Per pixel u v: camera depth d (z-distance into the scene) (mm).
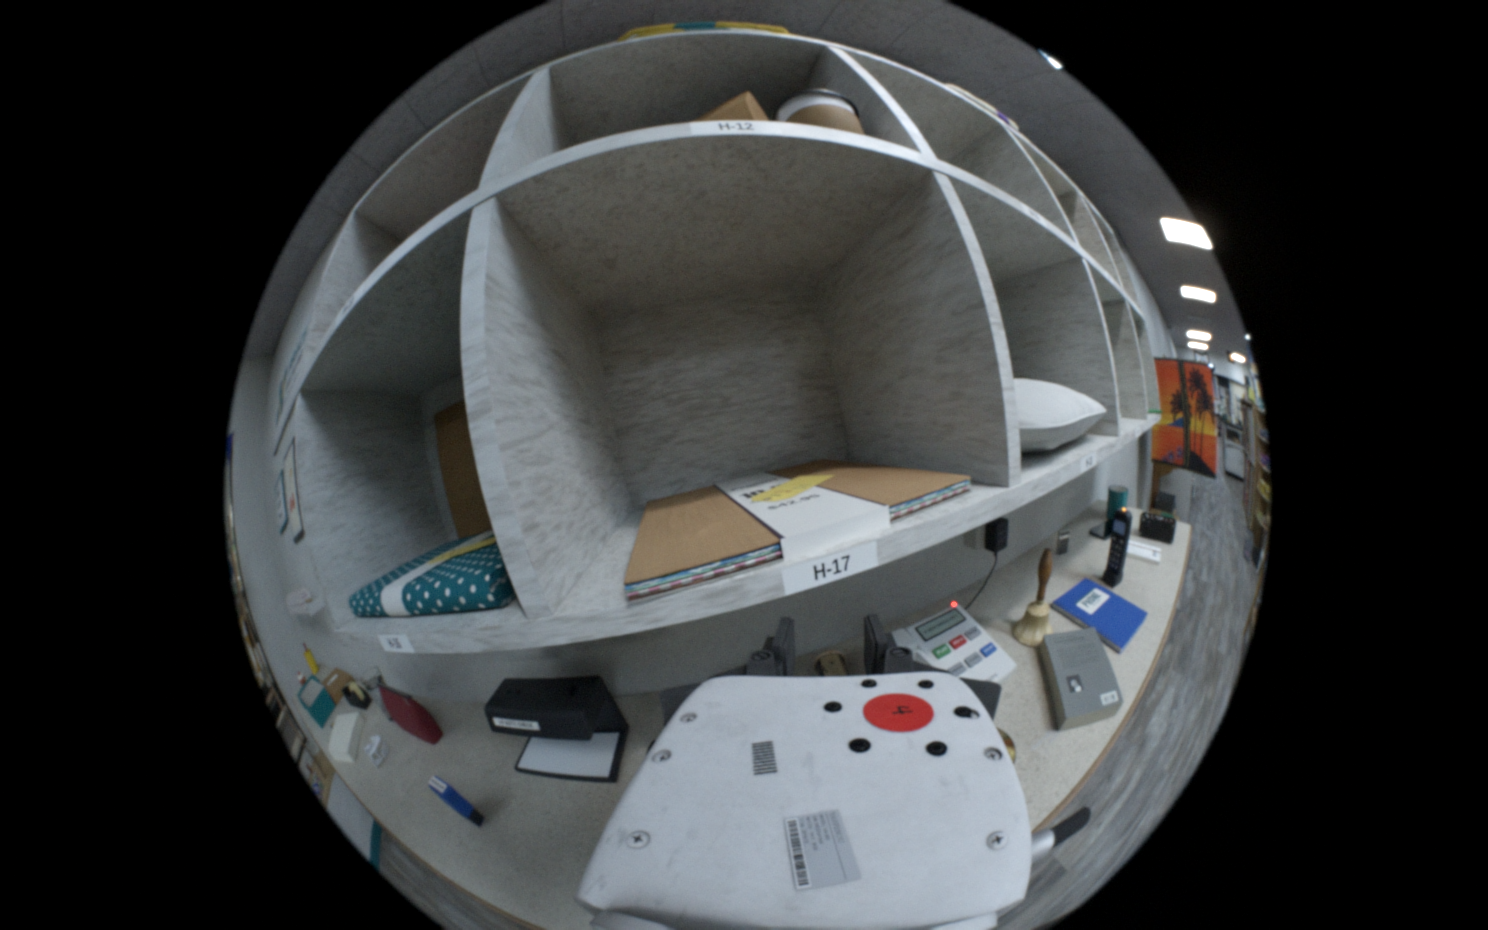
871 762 53
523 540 146
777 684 98
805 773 53
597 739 372
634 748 369
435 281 143
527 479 162
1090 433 299
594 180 134
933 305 224
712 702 89
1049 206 190
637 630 163
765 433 447
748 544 177
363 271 117
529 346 179
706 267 313
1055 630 356
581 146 104
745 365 426
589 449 290
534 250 178
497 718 293
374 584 171
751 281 374
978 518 193
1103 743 120
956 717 62
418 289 135
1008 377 183
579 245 205
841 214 232
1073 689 217
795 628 524
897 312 274
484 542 261
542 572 157
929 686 80
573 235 188
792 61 133
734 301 408
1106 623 281
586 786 292
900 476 256
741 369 426
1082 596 373
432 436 351
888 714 70
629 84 145
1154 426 625
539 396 192
